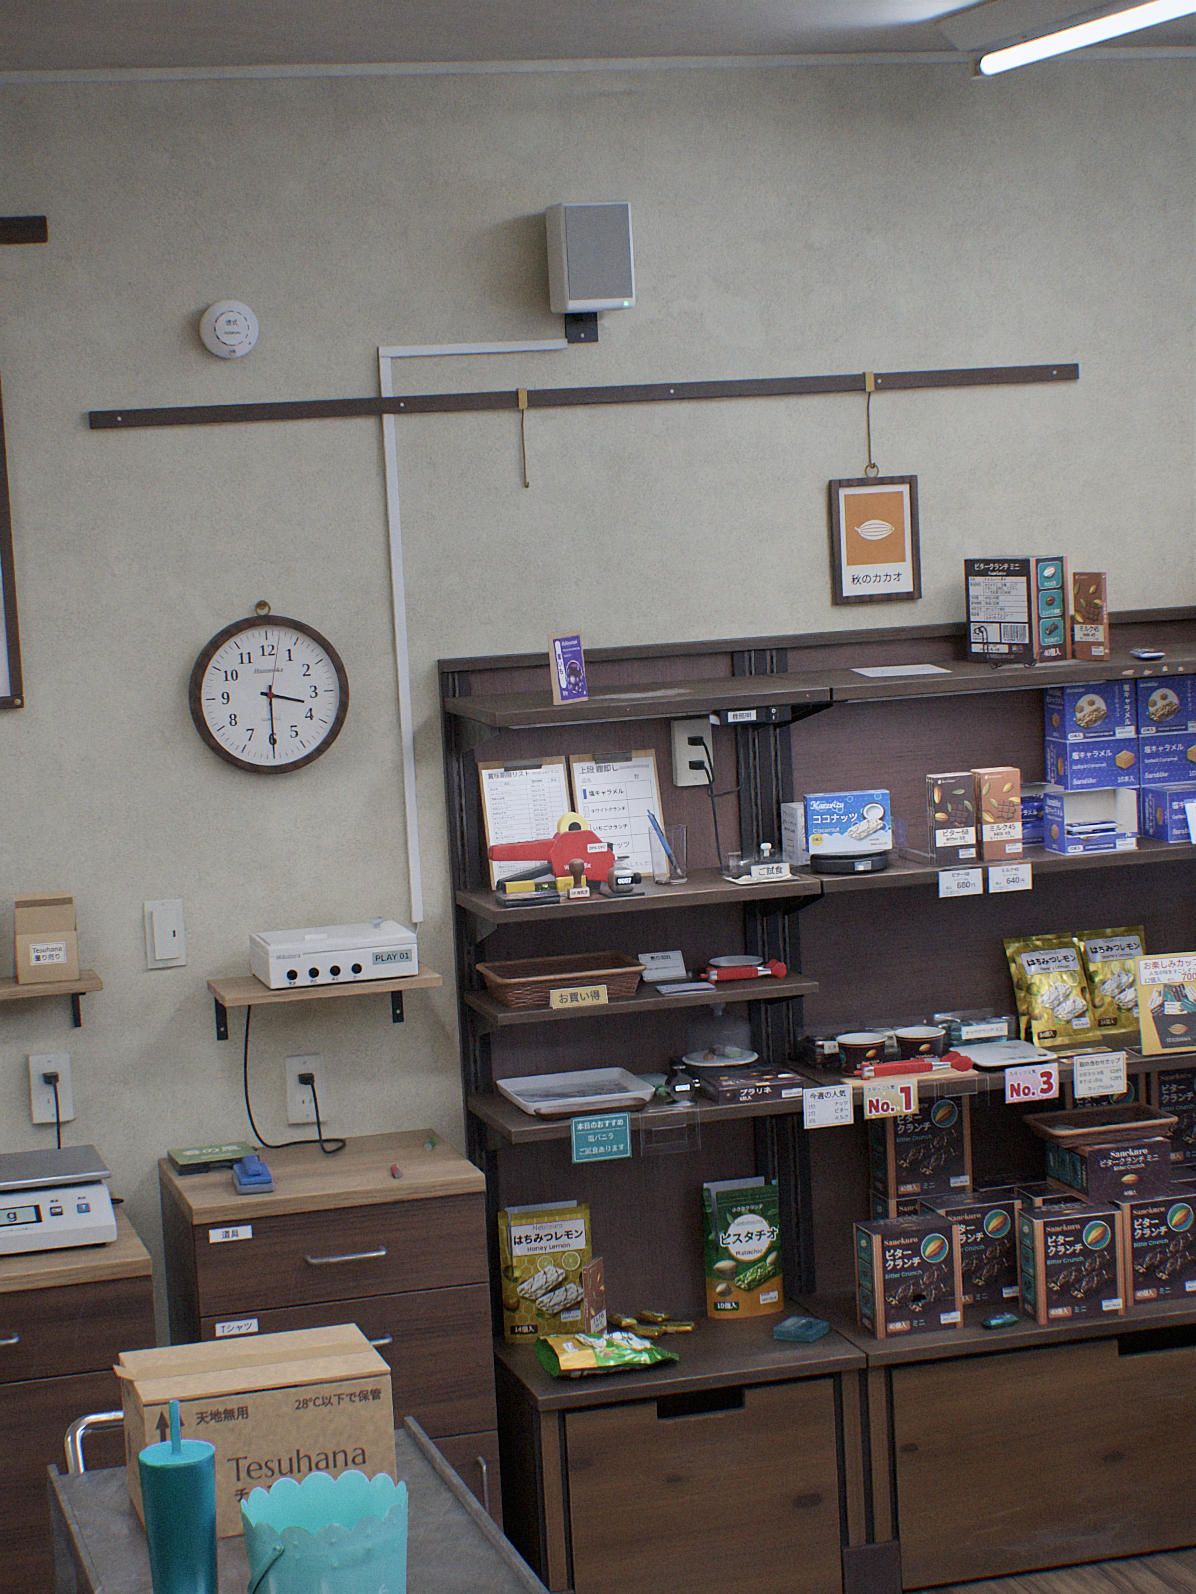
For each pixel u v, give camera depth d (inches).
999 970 241.80
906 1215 236.41
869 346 235.16
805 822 228.75
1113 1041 238.20
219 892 225.99
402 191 224.79
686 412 231.88
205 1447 141.18
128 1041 225.25
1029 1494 229.35
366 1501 145.80
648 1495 221.50
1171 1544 232.81
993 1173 243.25
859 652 236.37
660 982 229.54
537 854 224.51
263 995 217.29
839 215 233.59
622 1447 220.65
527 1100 227.64
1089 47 236.89
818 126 232.52
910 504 236.38
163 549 222.65
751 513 233.93
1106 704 236.59
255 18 196.65
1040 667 227.05
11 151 217.34
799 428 234.30
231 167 221.42
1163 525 242.83
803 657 235.23
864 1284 228.83
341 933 221.77
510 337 227.86
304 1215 213.63
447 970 231.01
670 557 232.59
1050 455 239.81
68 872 222.99
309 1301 214.28
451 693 227.94
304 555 225.35
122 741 223.14
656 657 232.19
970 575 233.79
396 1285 215.81
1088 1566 231.39
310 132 222.66
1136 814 231.69
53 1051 223.89
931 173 235.19
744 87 230.75
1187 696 238.29
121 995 224.81
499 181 226.58
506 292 227.47
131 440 221.35
